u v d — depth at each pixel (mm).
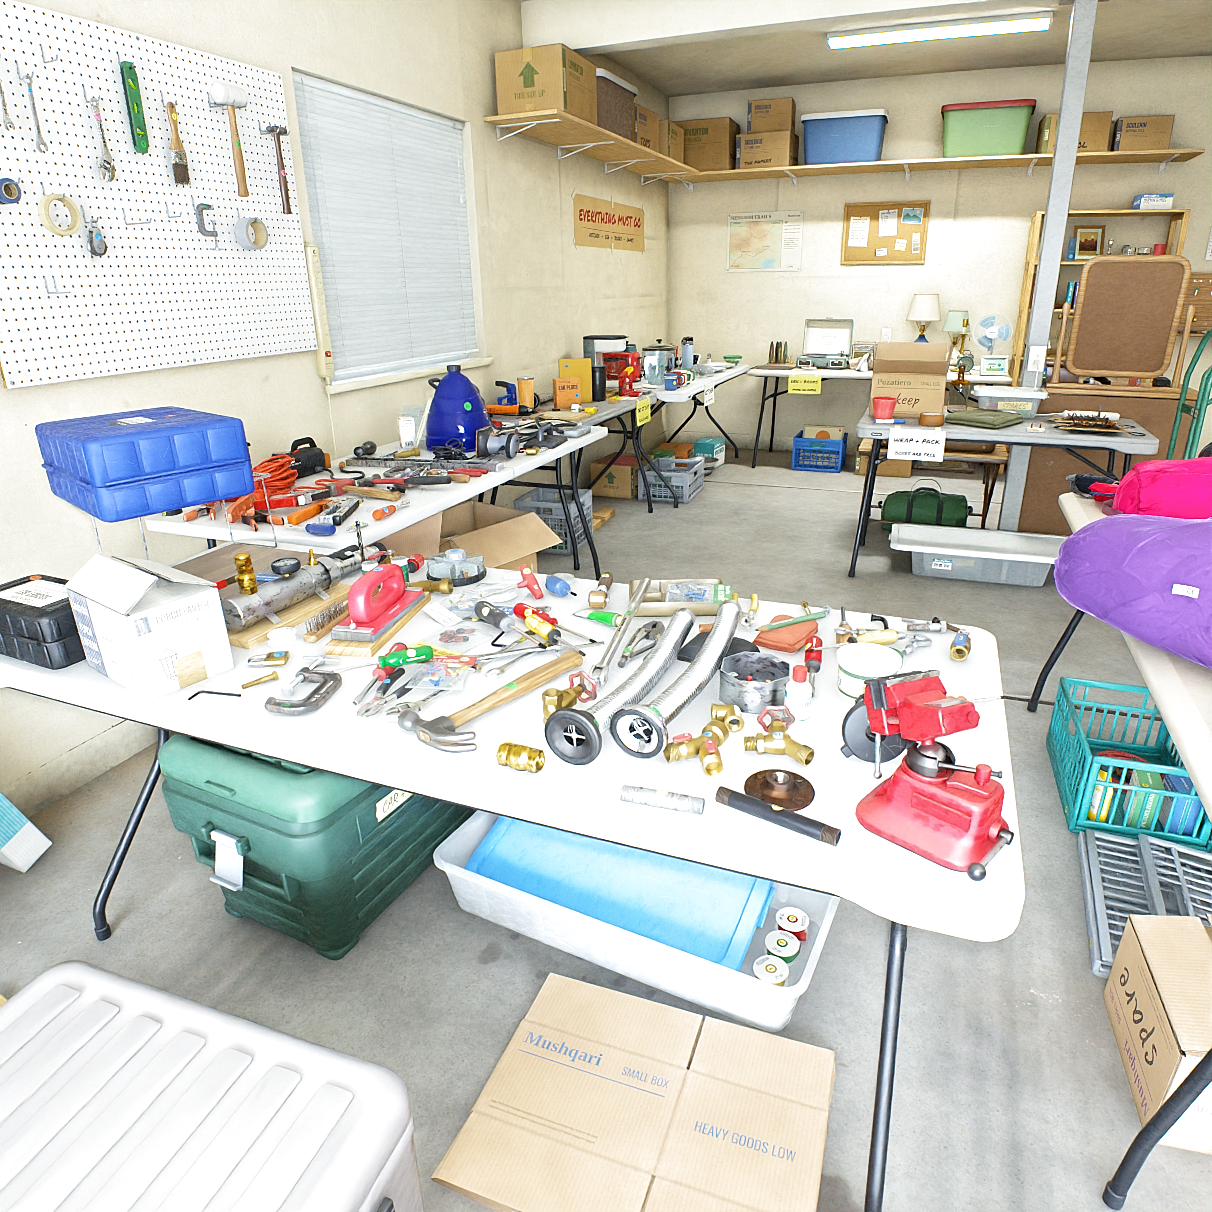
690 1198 1193
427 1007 1569
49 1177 889
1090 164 5264
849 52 4926
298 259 2809
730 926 1617
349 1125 961
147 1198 874
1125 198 5258
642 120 4807
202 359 2489
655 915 1663
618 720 1048
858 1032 1494
